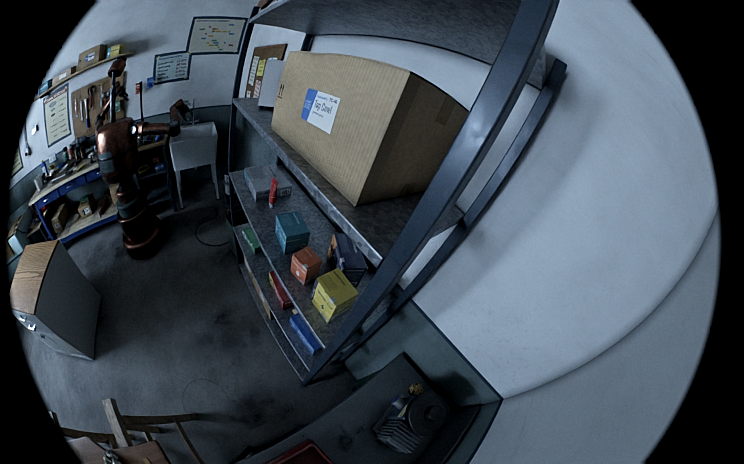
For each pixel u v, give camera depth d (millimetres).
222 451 635
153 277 1220
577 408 198
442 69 430
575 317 333
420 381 777
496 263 499
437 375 764
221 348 1169
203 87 1474
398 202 426
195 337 1122
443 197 201
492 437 378
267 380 1154
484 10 130
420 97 254
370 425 585
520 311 464
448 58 402
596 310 281
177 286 1303
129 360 671
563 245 347
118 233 1214
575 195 299
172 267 1383
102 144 505
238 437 767
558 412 248
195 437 610
